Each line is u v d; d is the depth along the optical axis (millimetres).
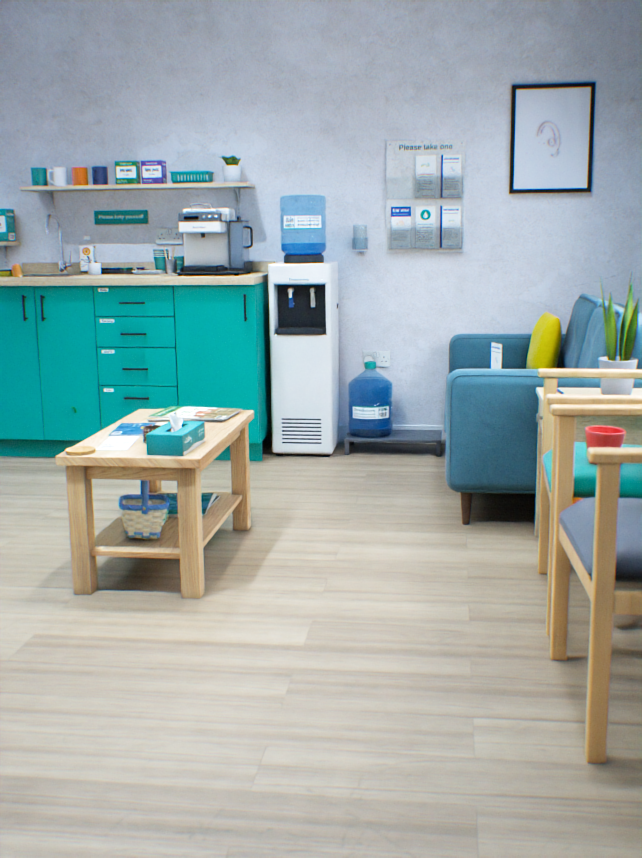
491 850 1787
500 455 3650
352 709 2323
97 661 2602
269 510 4006
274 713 2308
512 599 3005
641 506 2353
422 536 3639
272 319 4842
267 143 5071
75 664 2585
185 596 3041
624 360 3361
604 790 1974
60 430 4928
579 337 4321
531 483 3659
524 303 5055
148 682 2476
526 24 4798
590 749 2070
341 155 5034
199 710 2327
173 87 5079
